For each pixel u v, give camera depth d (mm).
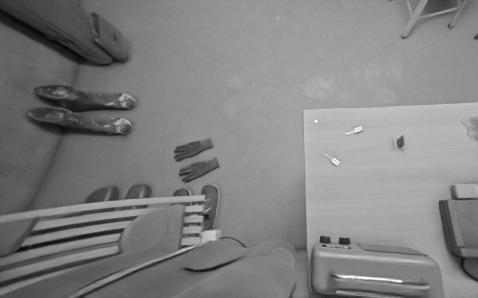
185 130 1683
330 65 1816
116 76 1786
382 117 752
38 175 1586
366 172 708
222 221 1528
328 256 509
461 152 723
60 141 1663
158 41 1864
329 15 1930
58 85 1584
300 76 1792
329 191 694
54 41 1662
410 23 1760
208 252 529
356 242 659
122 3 1934
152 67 1808
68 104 1637
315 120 749
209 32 1889
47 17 1527
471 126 744
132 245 991
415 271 500
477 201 659
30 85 1596
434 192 693
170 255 445
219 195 1559
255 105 1732
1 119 1504
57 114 1571
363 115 754
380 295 483
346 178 703
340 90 1762
